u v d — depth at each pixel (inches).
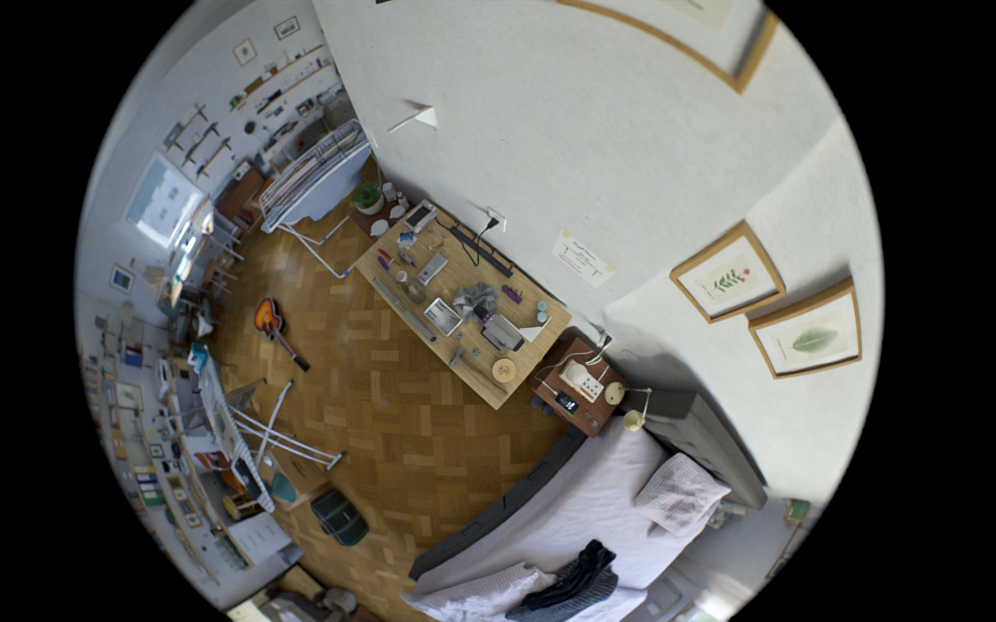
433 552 41.71
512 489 51.17
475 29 11.10
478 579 25.44
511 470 56.42
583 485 35.53
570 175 19.21
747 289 11.54
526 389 64.10
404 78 21.14
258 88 46.11
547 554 29.36
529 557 29.41
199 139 34.28
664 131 9.53
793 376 7.42
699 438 22.06
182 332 54.44
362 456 57.56
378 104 29.87
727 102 4.46
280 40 34.14
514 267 42.50
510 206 30.51
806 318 5.47
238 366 65.40
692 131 7.88
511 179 25.87
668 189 12.49
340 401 63.17
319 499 42.74
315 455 56.46
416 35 13.91
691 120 7.39
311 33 43.05
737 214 8.55
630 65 7.52
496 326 29.54
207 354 32.69
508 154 22.73
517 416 61.71
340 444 58.49
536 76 12.76
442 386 64.95
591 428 41.53
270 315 68.94
